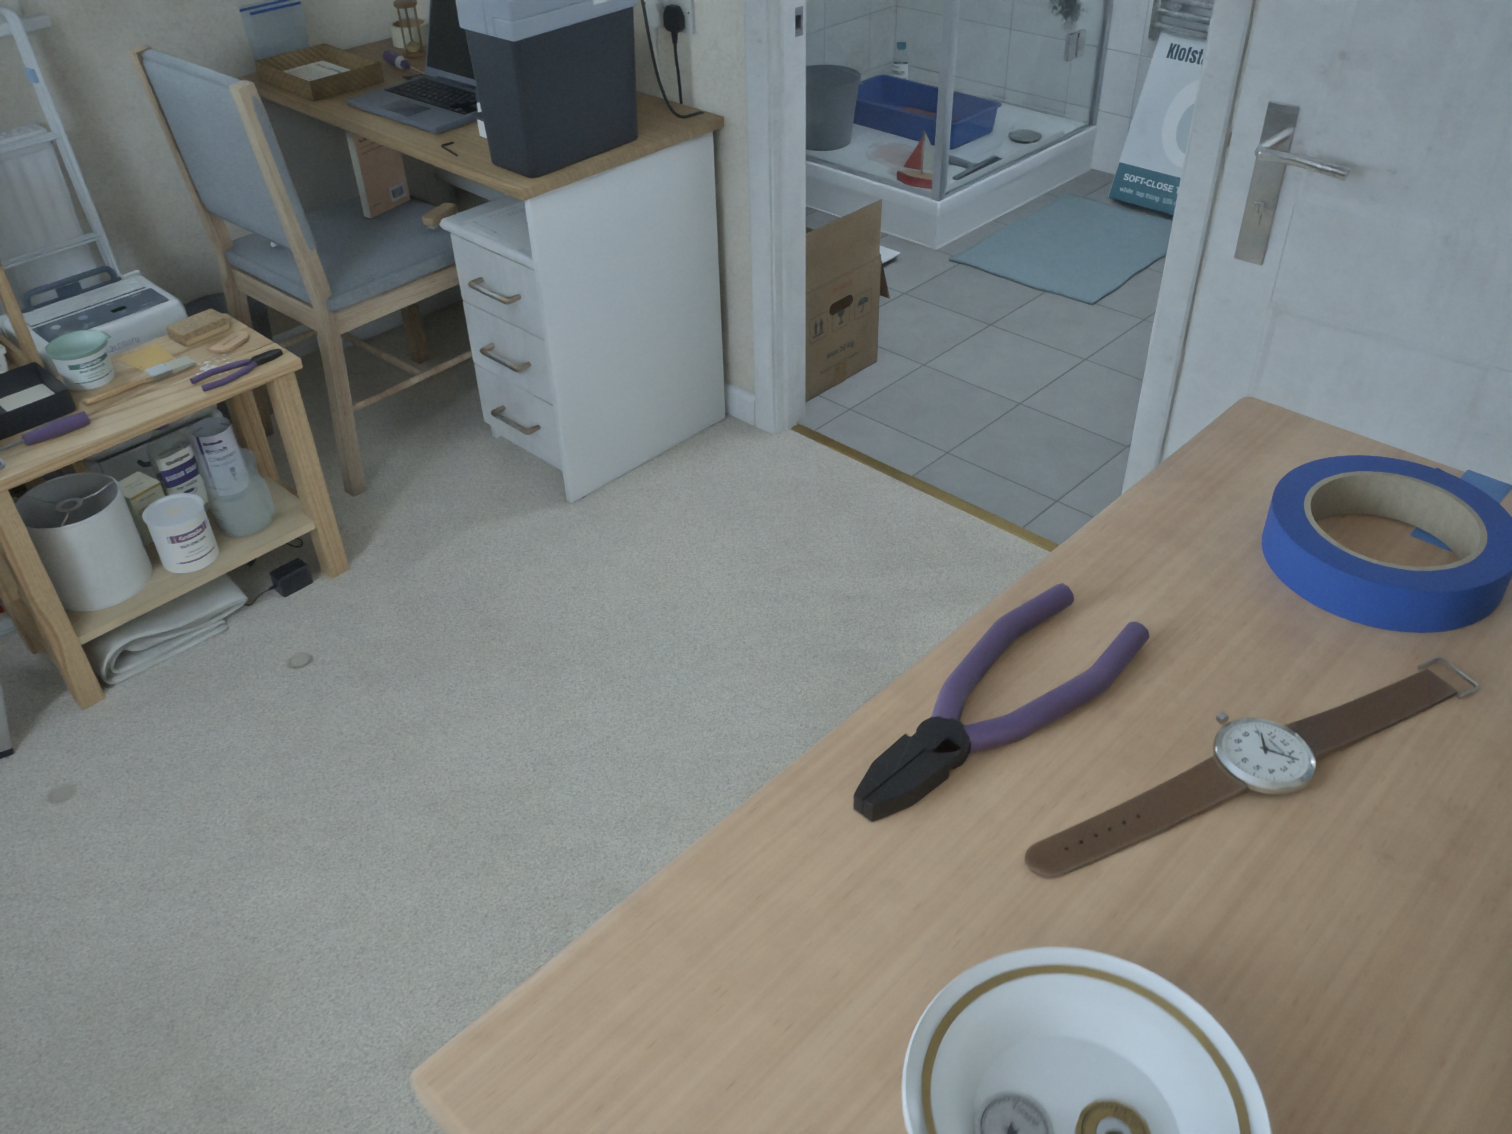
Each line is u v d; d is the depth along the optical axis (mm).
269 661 2423
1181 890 472
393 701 2326
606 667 2385
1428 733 532
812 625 2467
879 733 541
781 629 2460
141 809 2131
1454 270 1588
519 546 2698
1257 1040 423
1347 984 439
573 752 2211
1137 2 3974
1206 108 1921
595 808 2108
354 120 2684
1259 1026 427
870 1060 420
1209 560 630
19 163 2654
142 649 2412
